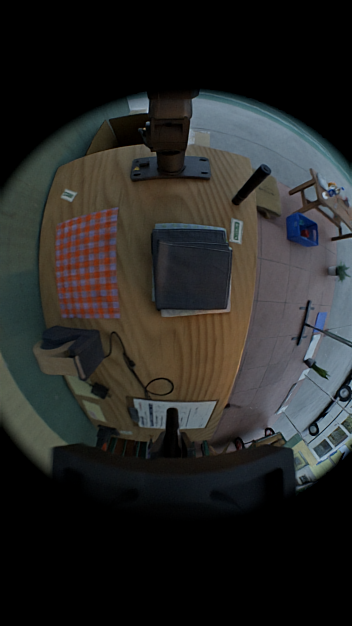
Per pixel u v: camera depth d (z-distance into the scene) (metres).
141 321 0.280
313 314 1.209
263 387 1.402
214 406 0.370
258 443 1.335
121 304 0.267
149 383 0.306
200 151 0.188
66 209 0.195
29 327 0.211
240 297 0.286
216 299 0.265
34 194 0.131
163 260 0.233
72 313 0.259
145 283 0.262
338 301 1.234
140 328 0.284
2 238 0.092
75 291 0.248
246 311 0.296
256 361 1.258
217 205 0.233
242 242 0.257
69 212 0.199
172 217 0.234
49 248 0.213
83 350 0.204
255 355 1.234
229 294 0.274
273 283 1.061
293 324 1.199
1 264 0.108
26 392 0.150
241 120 0.510
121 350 0.293
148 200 0.219
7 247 0.114
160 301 0.254
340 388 2.282
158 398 0.342
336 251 1.038
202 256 0.242
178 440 0.080
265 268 1.022
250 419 1.622
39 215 0.182
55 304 0.249
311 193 0.827
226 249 0.243
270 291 1.077
